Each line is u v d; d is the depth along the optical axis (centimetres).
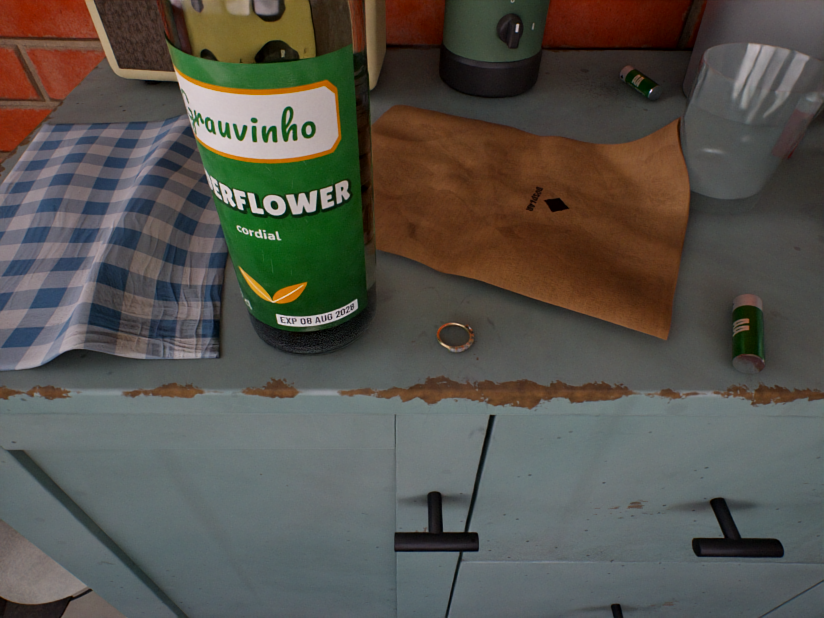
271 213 21.5
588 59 57.7
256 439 32.6
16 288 31.6
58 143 43.1
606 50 59.5
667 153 38.2
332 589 55.6
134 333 29.0
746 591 54.2
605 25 58.5
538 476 36.4
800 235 36.8
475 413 28.6
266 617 62.6
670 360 28.9
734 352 28.3
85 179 39.1
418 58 57.2
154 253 32.4
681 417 31.2
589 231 36.2
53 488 37.9
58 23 58.0
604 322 30.8
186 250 33.9
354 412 28.4
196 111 19.5
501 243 34.0
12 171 40.3
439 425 31.6
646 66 56.6
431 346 29.3
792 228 37.3
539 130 46.6
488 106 49.6
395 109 47.4
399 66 55.6
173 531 44.5
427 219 36.2
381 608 60.6
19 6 56.9
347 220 23.2
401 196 38.2
